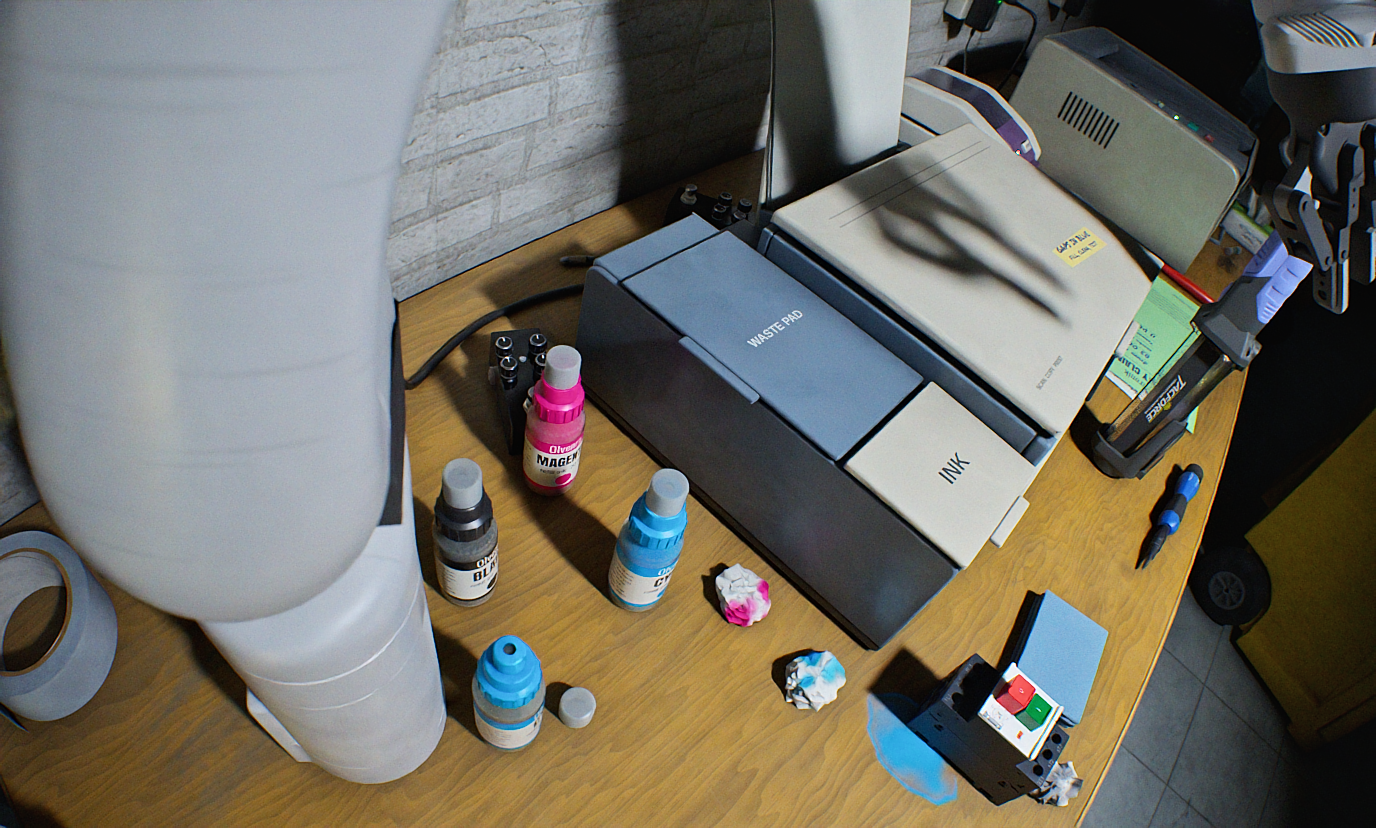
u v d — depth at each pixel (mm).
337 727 281
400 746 335
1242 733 1340
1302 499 1298
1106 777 1233
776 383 446
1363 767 1312
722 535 524
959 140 656
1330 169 269
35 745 310
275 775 353
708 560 508
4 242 83
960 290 494
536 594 465
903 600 437
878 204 539
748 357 455
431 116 510
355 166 99
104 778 316
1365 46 191
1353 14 192
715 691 449
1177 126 855
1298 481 1389
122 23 64
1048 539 583
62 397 103
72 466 115
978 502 420
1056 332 493
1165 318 860
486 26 489
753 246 569
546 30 534
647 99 684
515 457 528
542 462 481
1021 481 439
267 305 105
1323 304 328
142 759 332
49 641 353
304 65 81
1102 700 493
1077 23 1613
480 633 440
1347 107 238
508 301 626
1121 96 890
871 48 592
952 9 1005
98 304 92
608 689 436
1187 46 1860
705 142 808
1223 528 1750
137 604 389
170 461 118
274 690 245
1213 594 1508
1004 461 446
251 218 93
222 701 370
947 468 430
